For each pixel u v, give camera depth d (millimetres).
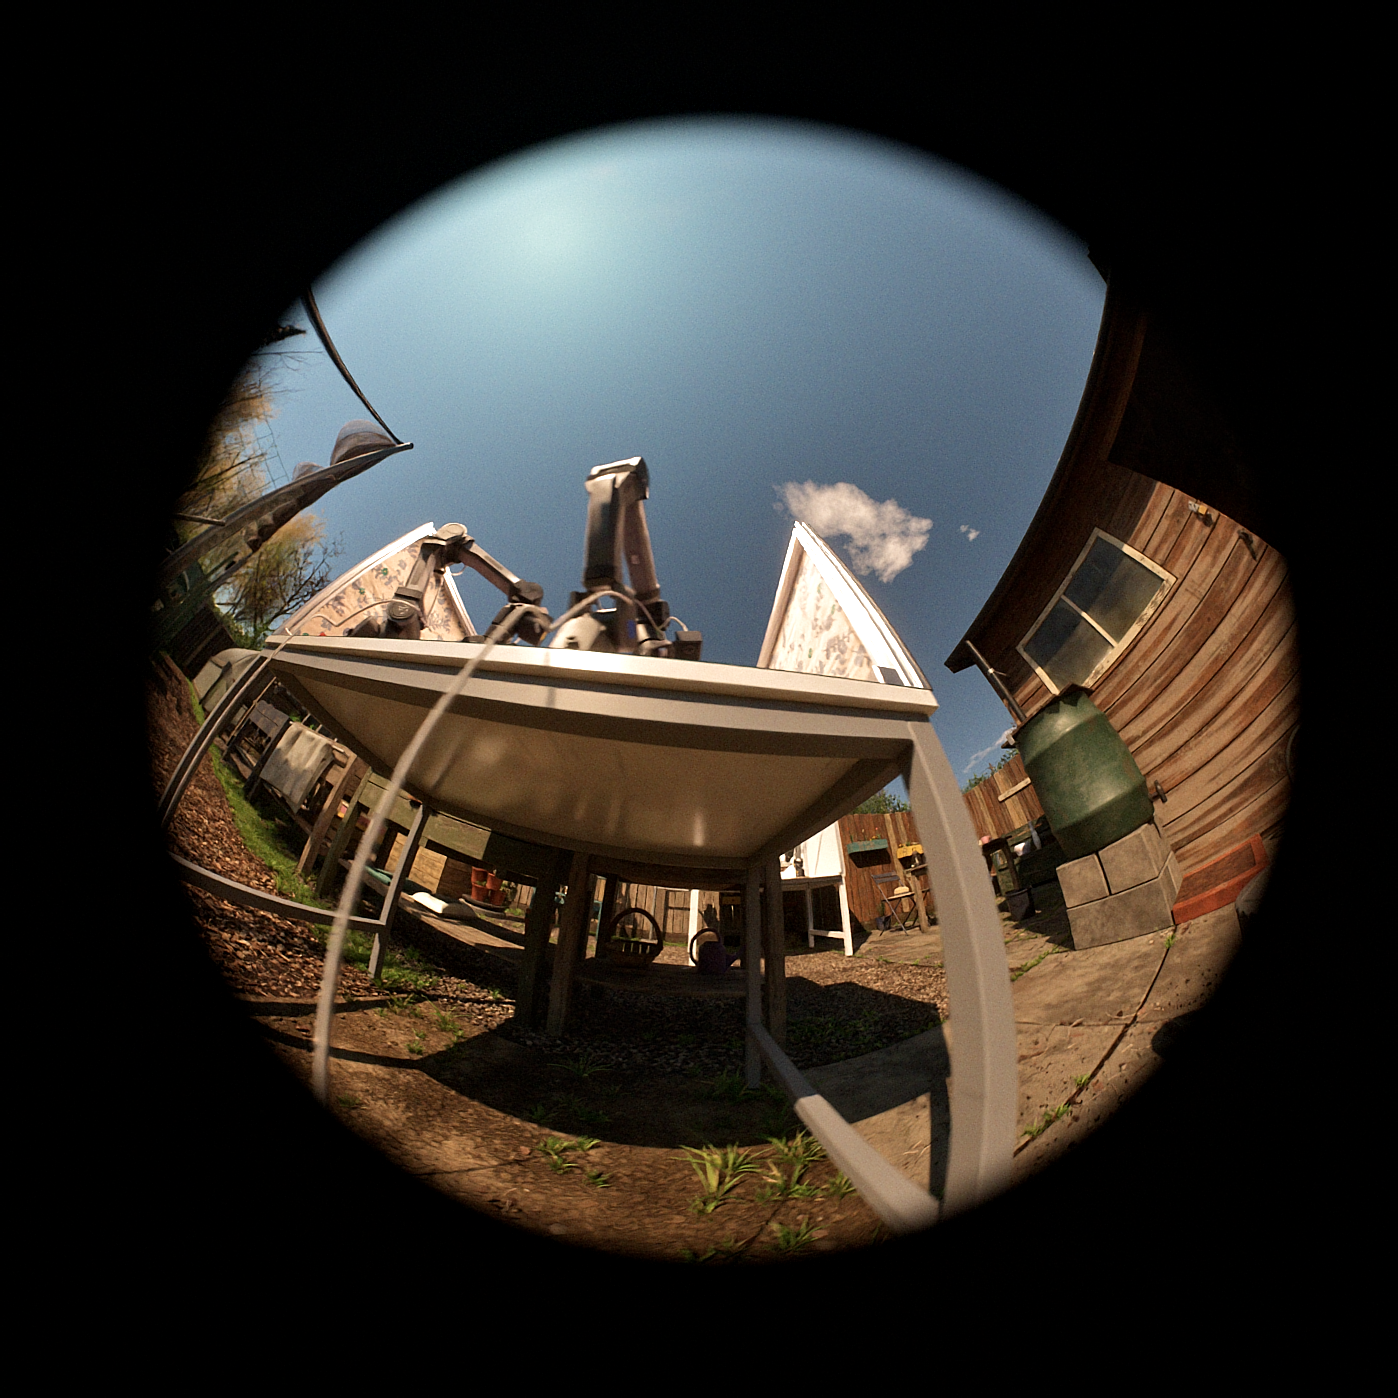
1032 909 1004
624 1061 372
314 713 259
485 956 843
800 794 361
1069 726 700
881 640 284
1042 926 735
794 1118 180
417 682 172
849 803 307
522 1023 406
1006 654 1458
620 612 327
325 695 247
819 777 321
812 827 382
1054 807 697
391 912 369
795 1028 606
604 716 185
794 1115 189
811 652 572
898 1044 369
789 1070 219
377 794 755
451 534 425
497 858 779
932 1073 199
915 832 3867
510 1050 268
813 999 904
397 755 401
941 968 852
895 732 206
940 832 156
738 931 2618
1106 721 585
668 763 298
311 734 708
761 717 201
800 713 208
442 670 187
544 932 660
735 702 207
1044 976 332
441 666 189
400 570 495
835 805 321
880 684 230
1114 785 453
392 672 173
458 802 611
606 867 859
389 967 295
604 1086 244
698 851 681
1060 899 960
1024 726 939
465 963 650
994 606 1485
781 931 763
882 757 222
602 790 373
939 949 1197
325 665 155
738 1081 322
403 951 446
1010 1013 55
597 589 350
